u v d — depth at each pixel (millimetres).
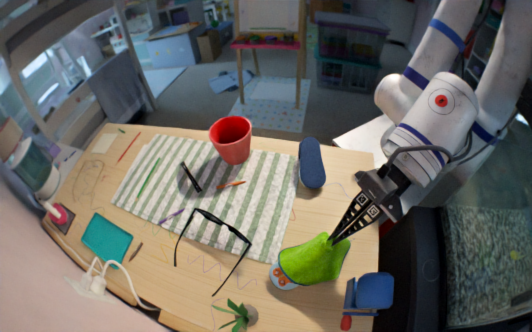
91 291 256
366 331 294
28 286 92
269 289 370
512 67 196
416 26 2363
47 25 549
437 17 272
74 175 583
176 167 575
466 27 237
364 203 309
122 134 704
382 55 2487
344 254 384
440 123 226
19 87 498
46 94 1691
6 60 338
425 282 273
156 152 619
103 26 3440
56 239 412
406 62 2386
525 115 122
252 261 409
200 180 542
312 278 348
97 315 183
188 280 382
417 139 244
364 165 548
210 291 368
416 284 277
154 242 436
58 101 1523
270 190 513
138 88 1564
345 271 381
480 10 1111
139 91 1585
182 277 386
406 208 559
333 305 339
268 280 382
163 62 2501
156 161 583
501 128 283
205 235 445
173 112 1813
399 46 2814
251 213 477
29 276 113
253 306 349
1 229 122
